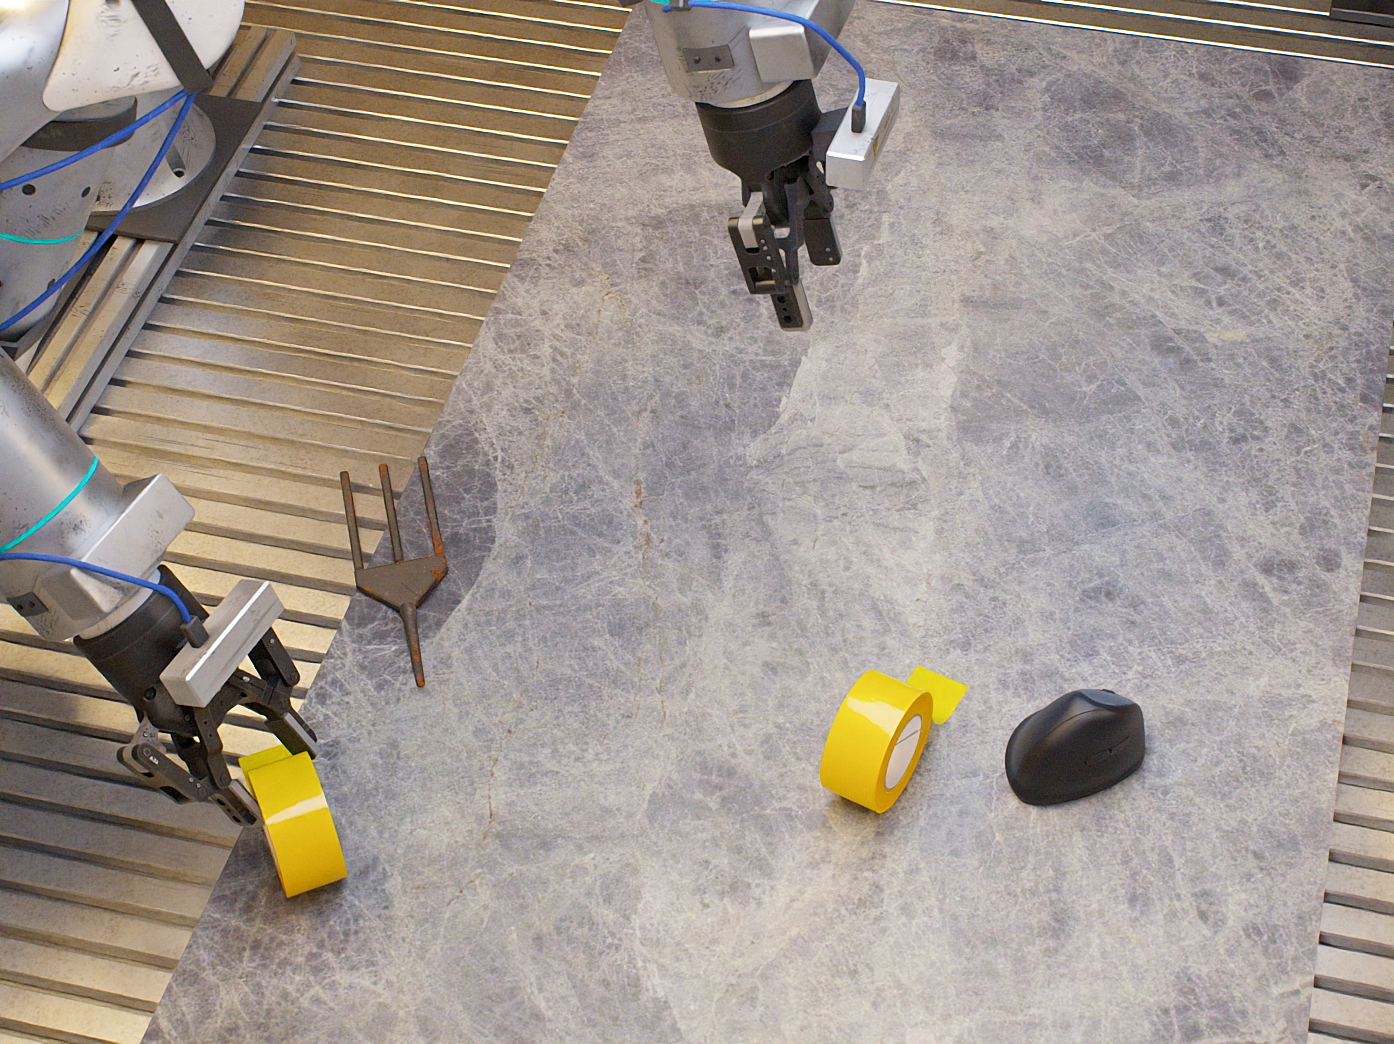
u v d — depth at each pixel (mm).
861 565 1842
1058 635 1791
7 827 1708
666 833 1685
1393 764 1706
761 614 1813
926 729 1701
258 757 1739
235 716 1769
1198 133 2166
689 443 1932
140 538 1535
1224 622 1794
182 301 2068
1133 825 1678
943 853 1667
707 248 2085
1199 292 2030
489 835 1689
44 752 1750
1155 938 1617
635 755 1730
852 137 1558
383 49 2296
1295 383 1956
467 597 1833
